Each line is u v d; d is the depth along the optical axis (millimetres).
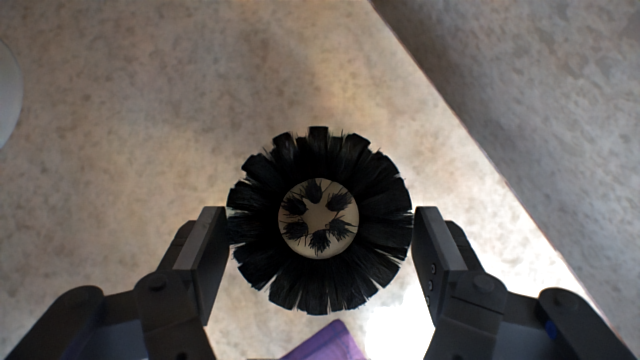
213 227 129
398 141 251
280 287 125
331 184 141
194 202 252
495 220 239
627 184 198
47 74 273
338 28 266
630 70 161
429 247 124
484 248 237
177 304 97
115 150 261
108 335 99
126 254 248
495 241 237
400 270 237
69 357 86
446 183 244
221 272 139
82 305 97
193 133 259
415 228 143
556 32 184
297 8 270
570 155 226
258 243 147
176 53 270
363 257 126
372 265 124
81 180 259
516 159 281
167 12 276
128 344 102
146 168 257
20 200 259
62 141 264
